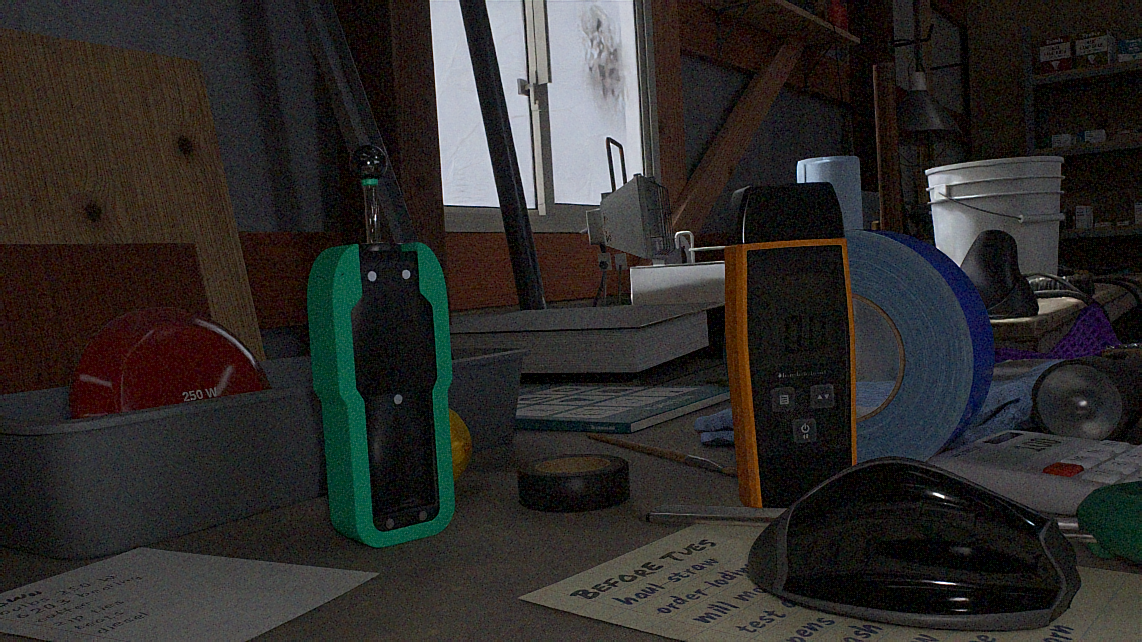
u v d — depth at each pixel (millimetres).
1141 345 807
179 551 464
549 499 494
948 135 3198
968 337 472
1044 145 4437
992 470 452
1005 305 1174
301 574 410
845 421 458
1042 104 4751
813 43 3020
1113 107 4584
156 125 1237
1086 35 4308
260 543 469
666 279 1461
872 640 302
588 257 2035
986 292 1187
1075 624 305
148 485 473
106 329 517
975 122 4947
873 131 3396
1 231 1049
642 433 721
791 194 451
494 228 1773
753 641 306
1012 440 512
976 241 1232
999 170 1727
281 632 344
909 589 310
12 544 483
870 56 3382
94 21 1206
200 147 1282
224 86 1359
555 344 1049
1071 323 1326
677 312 1126
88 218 1132
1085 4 4619
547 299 1912
